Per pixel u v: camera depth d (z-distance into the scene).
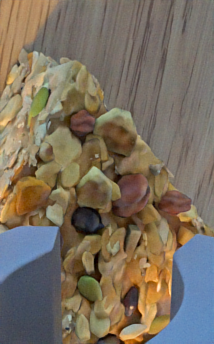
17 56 0.224
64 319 0.215
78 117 0.197
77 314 0.218
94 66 0.240
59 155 0.200
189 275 0.147
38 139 0.198
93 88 0.199
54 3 0.226
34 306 0.162
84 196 0.207
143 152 0.216
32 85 0.210
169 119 0.264
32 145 0.197
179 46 0.258
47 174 0.198
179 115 0.266
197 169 0.278
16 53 0.223
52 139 0.199
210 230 0.242
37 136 0.199
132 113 0.254
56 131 0.199
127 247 0.221
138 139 0.215
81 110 0.198
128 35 0.244
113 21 0.240
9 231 0.183
